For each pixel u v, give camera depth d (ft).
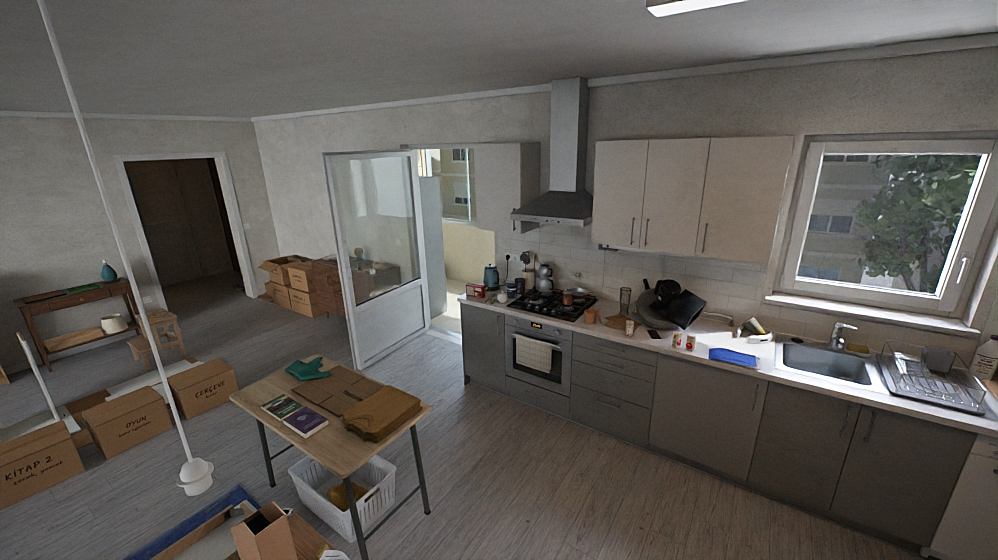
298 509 8.308
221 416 11.268
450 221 21.003
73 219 14.458
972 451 6.125
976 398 6.519
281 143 18.004
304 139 16.941
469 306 11.363
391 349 14.397
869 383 7.108
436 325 16.507
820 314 8.341
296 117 16.841
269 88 9.662
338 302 16.343
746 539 7.429
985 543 6.331
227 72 7.492
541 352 10.092
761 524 7.706
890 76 6.883
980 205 6.911
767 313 8.888
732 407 7.970
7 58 5.921
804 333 8.596
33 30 4.621
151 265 16.492
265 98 11.592
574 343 9.693
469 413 11.096
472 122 11.949
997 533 6.217
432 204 16.029
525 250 12.082
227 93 10.322
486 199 11.100
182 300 20.059
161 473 9.336
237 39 5.250
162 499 8.639
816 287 8.538
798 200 8.328
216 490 8.828
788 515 7.871
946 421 6.126
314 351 14.695
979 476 6.156
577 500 8.330
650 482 8.713
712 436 8.365
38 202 13.703
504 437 10.160
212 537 7.669
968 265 7.185
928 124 6.785
